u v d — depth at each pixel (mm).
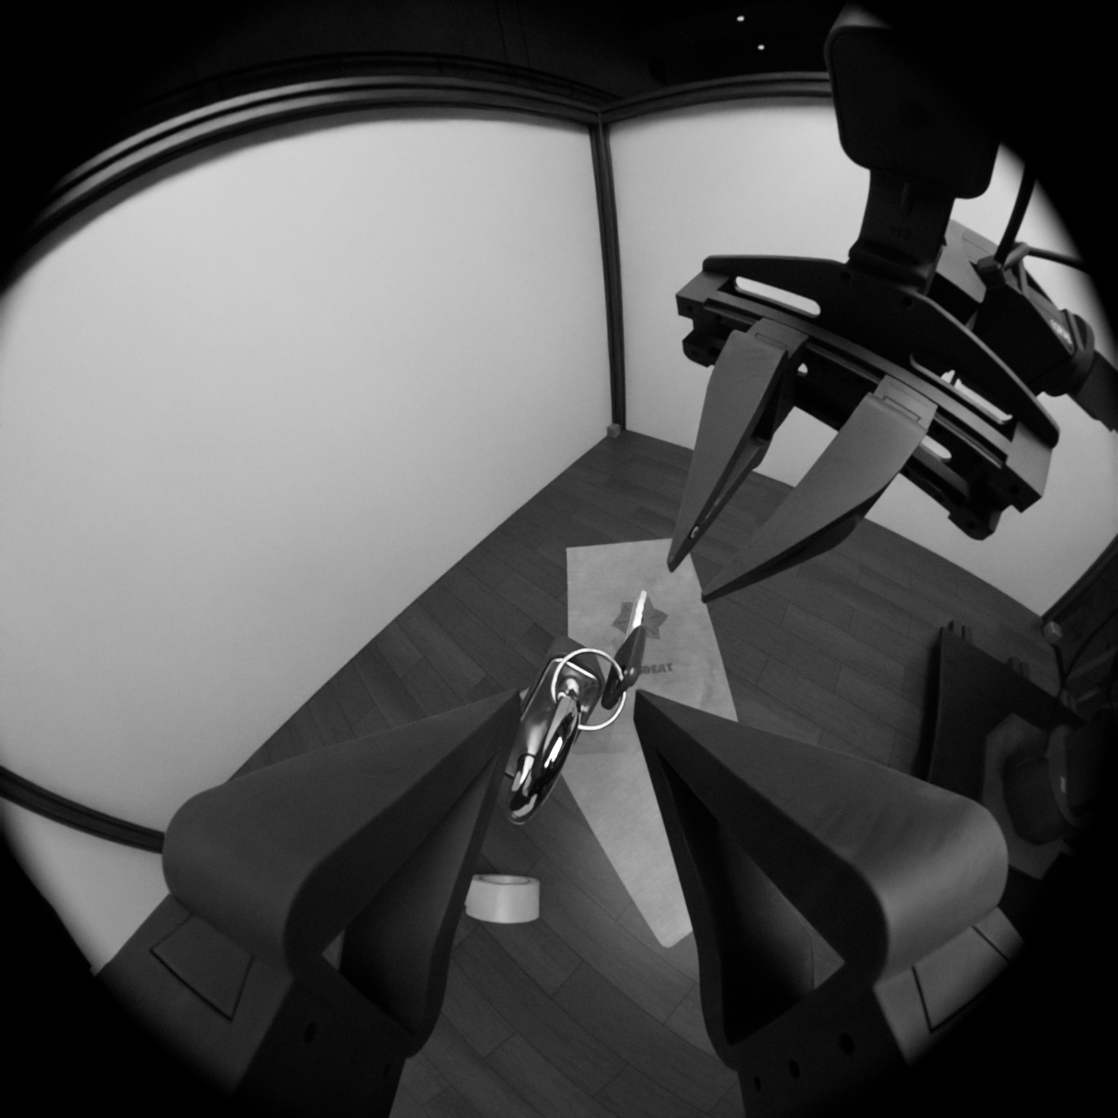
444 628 554
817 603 455
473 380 512
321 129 191
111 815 223
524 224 435
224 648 355
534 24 3137
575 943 249
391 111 224
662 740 65
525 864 313
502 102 276
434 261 373
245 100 112
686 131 338
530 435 666
